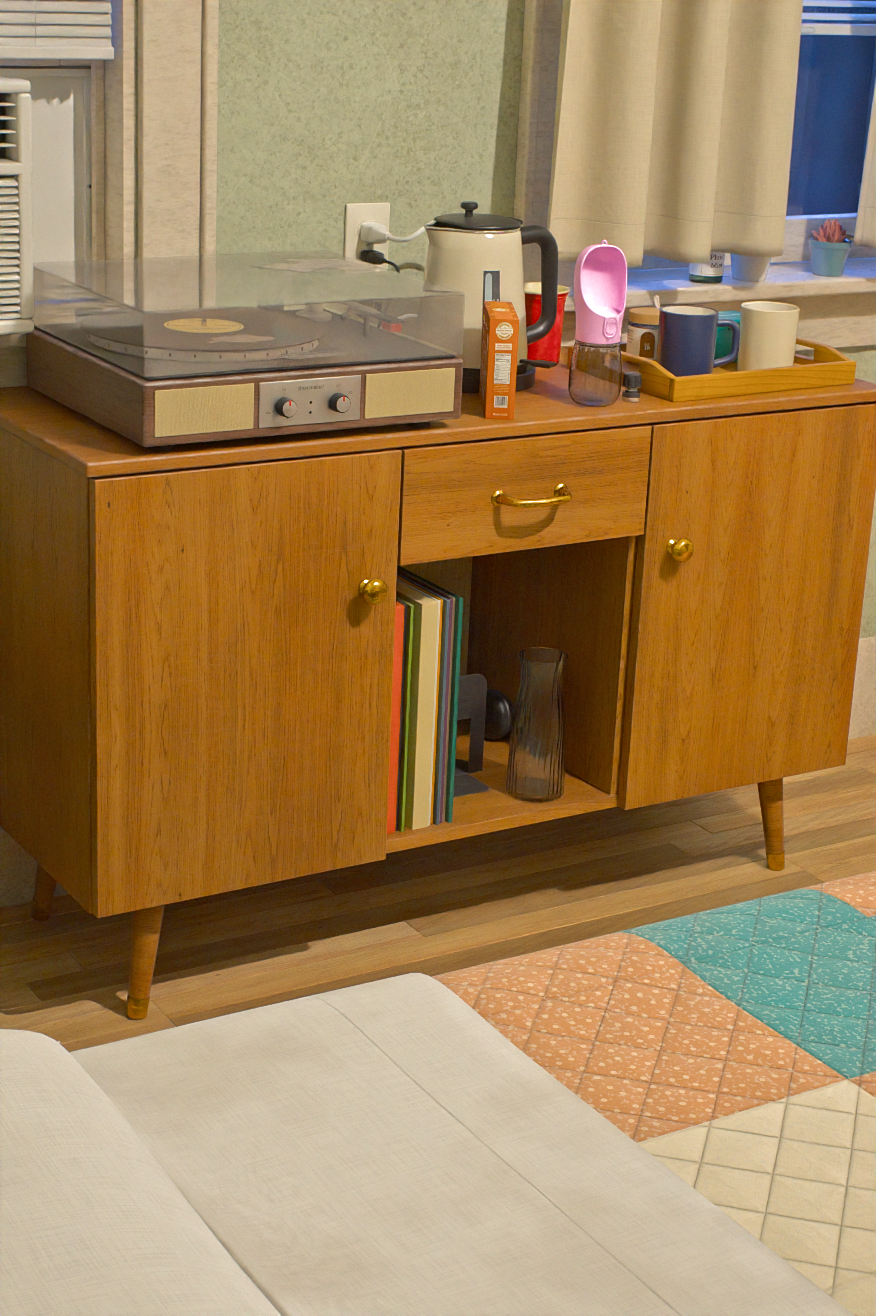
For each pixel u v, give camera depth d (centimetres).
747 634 312.9
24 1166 114.7
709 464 300.0
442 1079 151.9
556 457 286.2
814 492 311.6
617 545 302.0
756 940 175.5
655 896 325.1
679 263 352.2
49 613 270.2
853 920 180.0
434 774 296.7
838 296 359.4
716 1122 149.7
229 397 258.3
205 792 273.3
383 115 308.3
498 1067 153.8
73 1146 117.4
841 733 328.7
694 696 311.1
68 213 298.2
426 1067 153.2
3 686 287.6
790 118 327.1
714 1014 164.4
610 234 315.9
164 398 254.0
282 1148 142.4
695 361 304.1
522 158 320.0
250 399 259.9
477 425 279.1
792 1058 158.6
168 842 272.6
